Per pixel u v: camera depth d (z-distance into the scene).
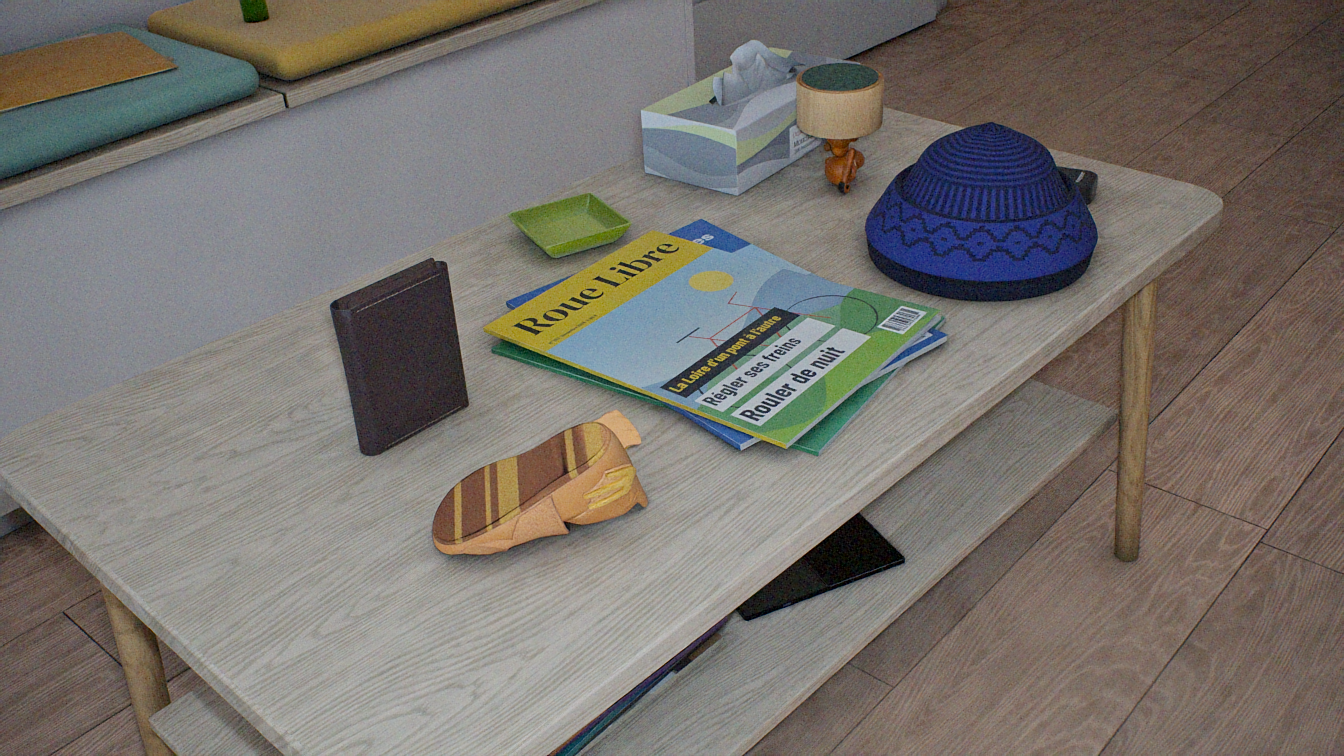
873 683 1.260
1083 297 1.032
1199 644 1.280
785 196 1.231
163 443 0.919
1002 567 1.396
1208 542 1.413
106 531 0.833
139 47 1.590
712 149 1.230
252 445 0.911
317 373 0.992
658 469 0.861
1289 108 2.511
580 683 0.696
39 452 0.917
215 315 1.616
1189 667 1.255
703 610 0.745
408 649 0.725
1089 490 1.504
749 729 0.992
